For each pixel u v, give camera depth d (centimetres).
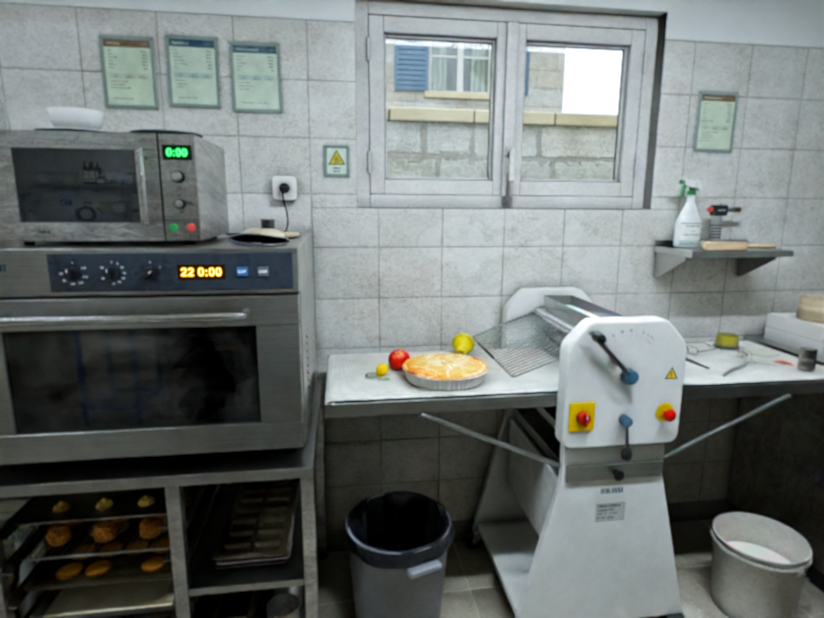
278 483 195.0
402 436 223.5
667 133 215.1
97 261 125.4
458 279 214.0
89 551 159.3
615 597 178.5
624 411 162.0
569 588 175.1
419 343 216.8
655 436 165.3
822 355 206.8
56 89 180.7
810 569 212.1
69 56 179.4
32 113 181.1
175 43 182.9
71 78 180.8
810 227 232.7
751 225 228.4
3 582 137.0
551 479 177.9
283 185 190.1
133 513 145.8
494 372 183.6
